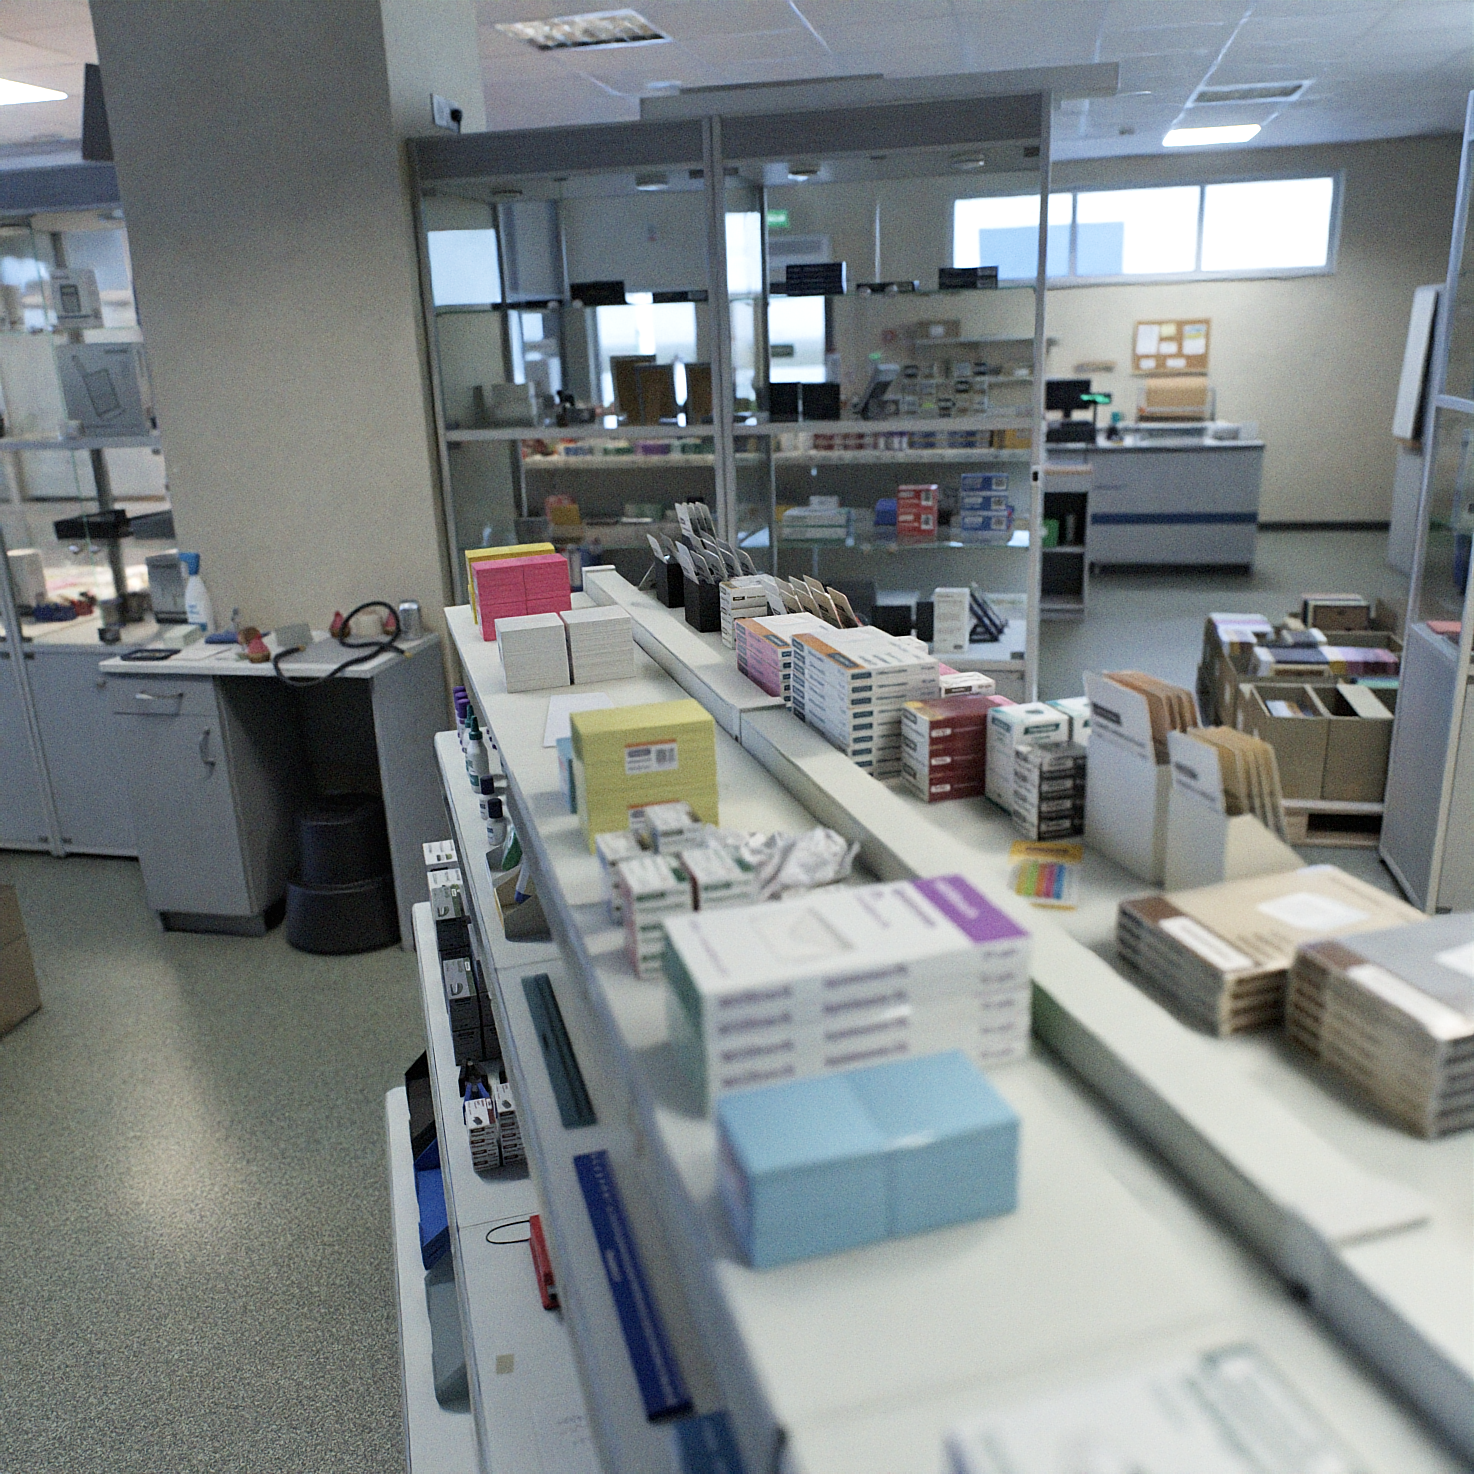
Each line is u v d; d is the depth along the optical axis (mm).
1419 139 9752
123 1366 2334
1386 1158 749
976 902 888
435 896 2211
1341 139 9673
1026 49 6065
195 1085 3224
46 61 5529
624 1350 966
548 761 1535
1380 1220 633
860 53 6000
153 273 3894
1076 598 8048
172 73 3699
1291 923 936
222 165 3748
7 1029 3507
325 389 3885
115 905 4303
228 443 4008
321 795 4319
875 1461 562
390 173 3648
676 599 2340
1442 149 9739
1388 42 6219
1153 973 948
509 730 1667
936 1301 653
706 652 1843
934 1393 597
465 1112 1803
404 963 3820
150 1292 2516
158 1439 2174
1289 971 858
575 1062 1340
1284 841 1045
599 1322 995
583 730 1209
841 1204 681
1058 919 1065
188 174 3778
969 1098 717
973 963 830
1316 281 10186
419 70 3743
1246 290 10313
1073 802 1225
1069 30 5702
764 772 1449
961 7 5214
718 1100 724
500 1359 1431
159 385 4001
